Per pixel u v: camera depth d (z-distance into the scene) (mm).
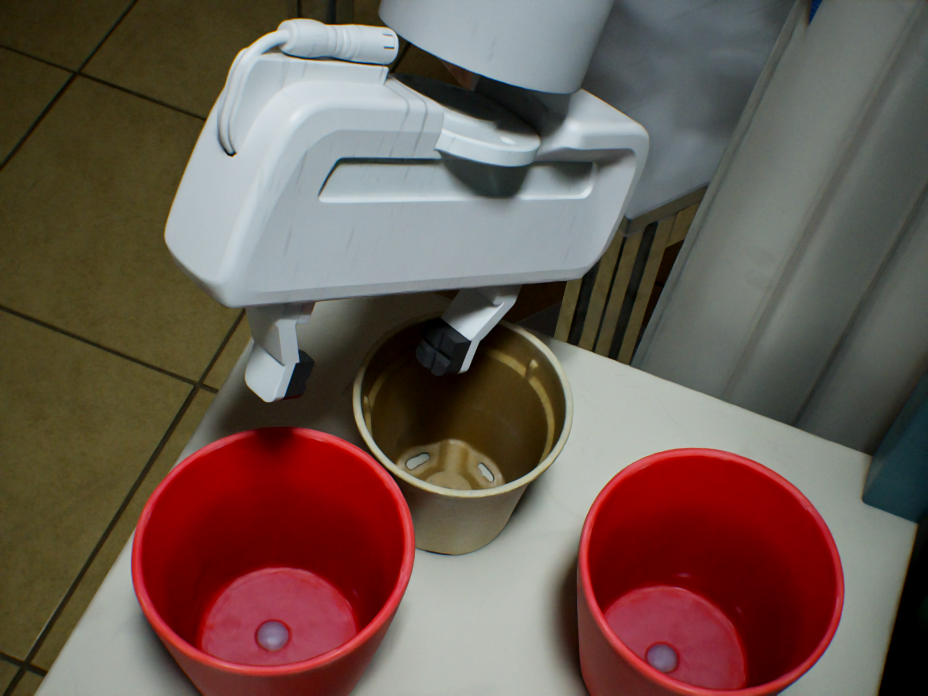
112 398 1848
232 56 2211
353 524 610
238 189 442
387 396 648
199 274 455
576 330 970
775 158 657
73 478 1778
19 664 1643
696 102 900
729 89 909
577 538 678
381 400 643
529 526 680
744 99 905
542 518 683
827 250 672
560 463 701
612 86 901
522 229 545
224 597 637
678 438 715
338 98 443
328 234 470
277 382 509
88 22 2224
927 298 680
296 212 454
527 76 470
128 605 639
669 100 899
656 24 937
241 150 442
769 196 674
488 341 648
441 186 502
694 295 756
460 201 510
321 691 565
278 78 437
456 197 510
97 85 2151
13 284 1934
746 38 937
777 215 679
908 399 674
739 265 716
